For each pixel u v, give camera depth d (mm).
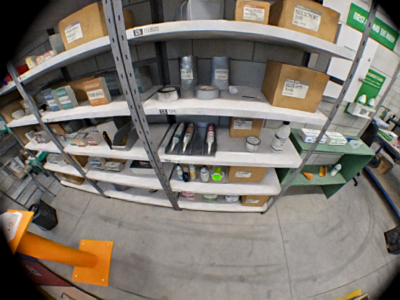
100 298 636
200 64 789
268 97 653
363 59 485
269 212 1384
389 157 2099
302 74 475
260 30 338
